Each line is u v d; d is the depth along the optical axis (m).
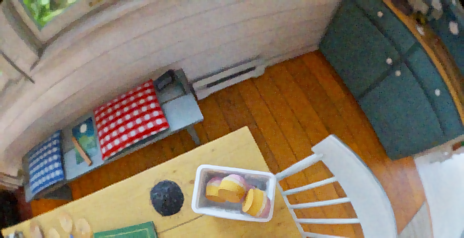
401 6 0.637
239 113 1.381
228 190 0.377
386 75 0.983
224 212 0.400
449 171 1.150
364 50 1.061
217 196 0.417
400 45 0.768
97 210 0.451
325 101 1.419
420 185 1.144
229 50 1.153
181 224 0.459
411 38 0.670
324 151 0.413
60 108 0.831
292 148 1.290
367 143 1.295
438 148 0.919
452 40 0.509
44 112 0.768
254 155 0.512
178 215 0.457
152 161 1.259
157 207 0.453
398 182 1.173
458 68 0.516
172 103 0.912
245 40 1.127
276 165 1.250
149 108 0.855
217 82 1.356
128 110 0.846
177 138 1.317
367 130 1.333
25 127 0.731
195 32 0.899
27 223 0.398
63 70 0.657
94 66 0.757
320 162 1.253
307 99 1.423
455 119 0.523
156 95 0.928
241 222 0.452
